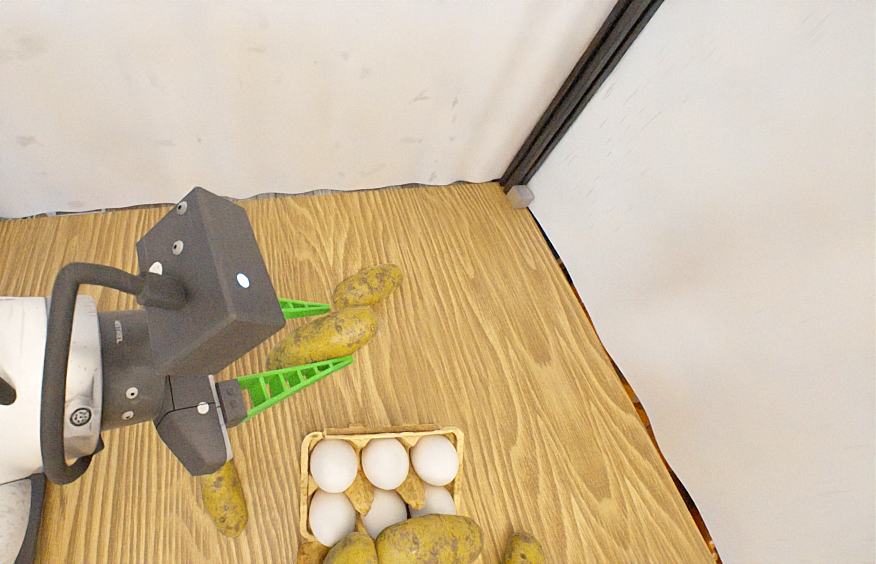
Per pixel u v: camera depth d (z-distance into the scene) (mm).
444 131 540
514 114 529
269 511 359
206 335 135
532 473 403
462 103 498
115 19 331
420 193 621
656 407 441
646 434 439
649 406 450
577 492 396
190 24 356
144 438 381
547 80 489
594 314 517
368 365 454
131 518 341
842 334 279
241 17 360
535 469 405
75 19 326
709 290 367
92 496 347
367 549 274
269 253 526
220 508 325
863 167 257
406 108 491
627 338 465
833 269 279
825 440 287
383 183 611
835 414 281
